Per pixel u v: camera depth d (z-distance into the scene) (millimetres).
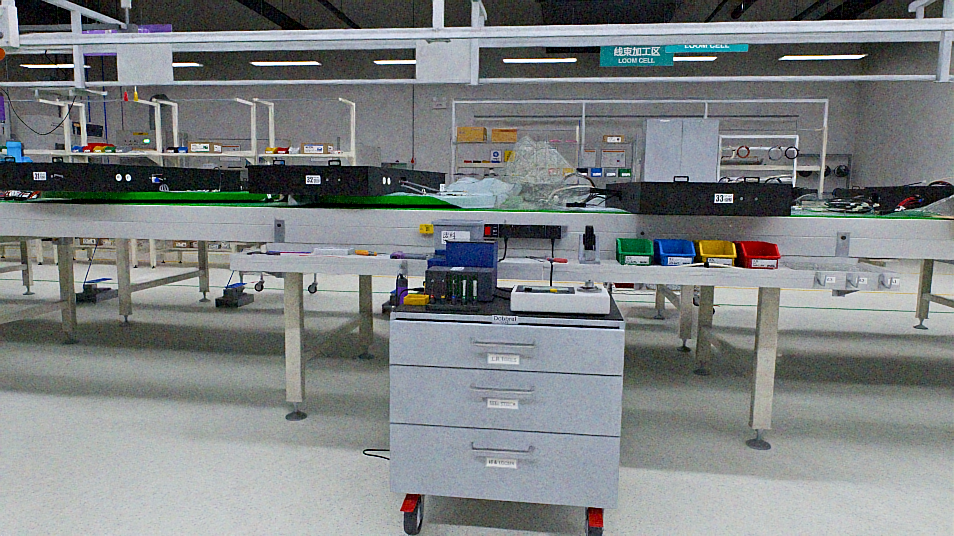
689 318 3515
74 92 4121
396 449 1546
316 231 2285
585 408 1474
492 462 1517
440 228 1980
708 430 2361
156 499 1786
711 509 1773
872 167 10374
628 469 2021
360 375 2990
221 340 3627
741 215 1962
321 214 2275
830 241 2066
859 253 2060
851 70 10899
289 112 12251
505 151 11809
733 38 3759
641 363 3267
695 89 11258
